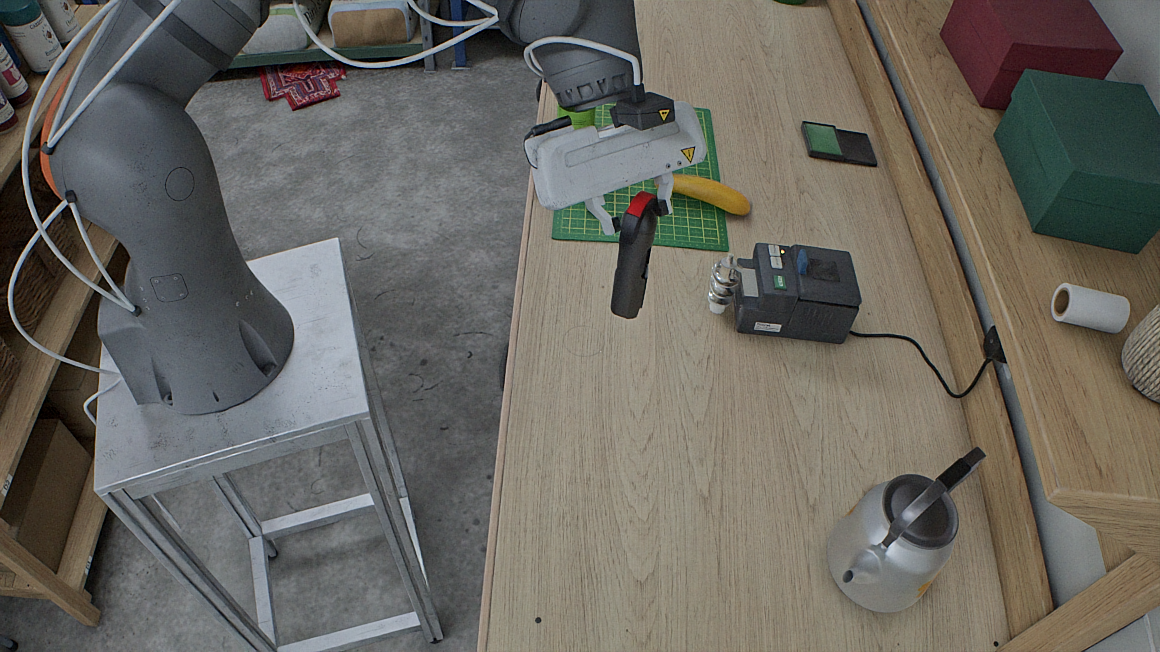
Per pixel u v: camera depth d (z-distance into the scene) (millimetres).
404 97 2829
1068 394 532
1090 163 546
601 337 1125
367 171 2615
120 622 1893
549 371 1098
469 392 2186
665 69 1452
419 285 2361
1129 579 666
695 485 1024
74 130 665
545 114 1369
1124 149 558
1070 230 599
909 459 1048
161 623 1894
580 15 610
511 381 1090
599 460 1037
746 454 1045
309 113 2798
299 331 1091
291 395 1042
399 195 2551
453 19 2705
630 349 1117
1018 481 933
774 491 1022
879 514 855
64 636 1874
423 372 2215
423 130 2722
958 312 1088
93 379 1830
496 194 2549
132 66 689
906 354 1129
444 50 2995
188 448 1008
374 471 1177
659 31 1527
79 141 665
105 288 1915
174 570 1236
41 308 1640
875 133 1382
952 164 647
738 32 1539
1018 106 620
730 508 1010
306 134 2732
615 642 935
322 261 1152
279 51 2814
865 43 1399
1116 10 746
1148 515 535
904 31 759
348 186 2580
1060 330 560
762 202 1267
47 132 692
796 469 1037
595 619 946
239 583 1941
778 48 1514
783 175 1304
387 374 2213
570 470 1030
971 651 932
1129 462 508
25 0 1352
